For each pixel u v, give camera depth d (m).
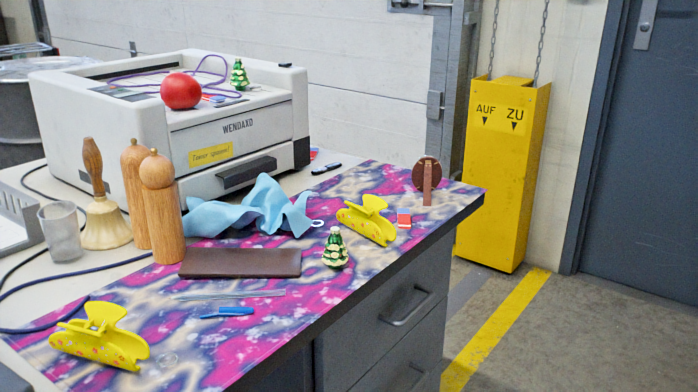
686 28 1.719
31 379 0.566
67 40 3.695
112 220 0.815
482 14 2.039
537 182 2.120
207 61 1.144
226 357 0.597
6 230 0.846
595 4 1.804
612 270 2.105
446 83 2.082
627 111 1.895
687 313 1.948
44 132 1.009
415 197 0.984
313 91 2.541
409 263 0.915
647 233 1.984
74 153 0.957
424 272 0.974
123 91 0.855
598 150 1.965
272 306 0.682
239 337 0.627
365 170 1.103
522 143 1.947
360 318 0.826
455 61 2.031
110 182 0.906
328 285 0.725
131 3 3.148
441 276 1.042
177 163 0.863
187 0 2.857
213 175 0.921
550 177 2.082
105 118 0.849
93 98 0.853
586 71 1.886
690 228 1.894
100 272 0.753
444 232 0.914
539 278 2.153
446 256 1.037
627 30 1.817
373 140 2.424
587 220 2.092
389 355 0.942
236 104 0.929
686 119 1.797
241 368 0.581
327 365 0.782
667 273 1.987
